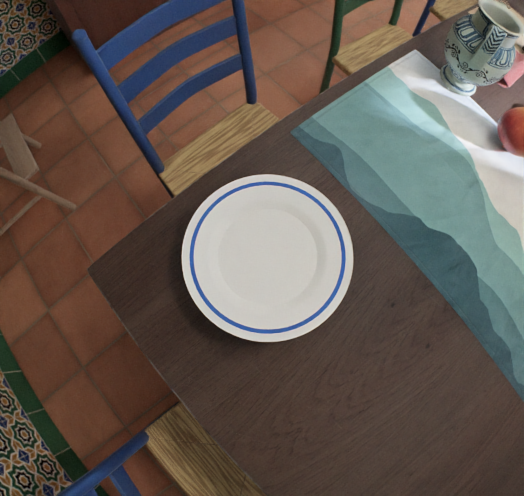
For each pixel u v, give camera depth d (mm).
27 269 1304
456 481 452
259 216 524
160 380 1200
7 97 1566
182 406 767
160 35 1649
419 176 598
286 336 465
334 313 534
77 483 446
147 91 1538
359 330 527
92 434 1133
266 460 473
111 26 1365
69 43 1643
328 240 504
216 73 810
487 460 459
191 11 616
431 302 538
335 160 603
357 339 523
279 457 474
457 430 478
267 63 1582
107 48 541
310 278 500
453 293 541
